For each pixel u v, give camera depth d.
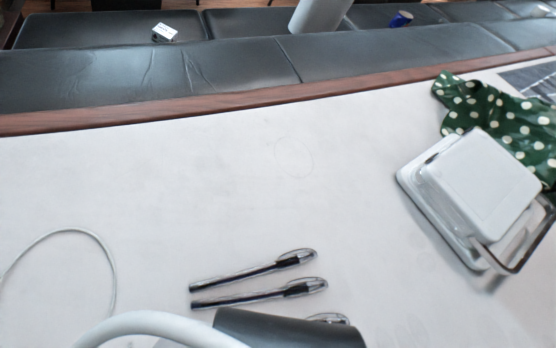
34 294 0.211
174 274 0.238
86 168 0.304
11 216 0.255
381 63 0.589
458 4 1.722
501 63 0.569
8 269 0.218
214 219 0.279
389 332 0.214
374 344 0.207
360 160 0.352
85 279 0.226
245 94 0.417
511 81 0.523
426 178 0.296
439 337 0.212
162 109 0.378
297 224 0.283
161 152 0.331
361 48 0.626
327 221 0.288
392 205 0.308
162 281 0.232
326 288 0.239
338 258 0.260
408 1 1.897
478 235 0.247
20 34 1.004
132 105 0.377
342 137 0.378
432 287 0.243
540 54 0.622
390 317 0.223
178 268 0.242
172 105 0.385
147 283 0.230
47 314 0.203
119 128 0.349
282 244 0.267
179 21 1.183
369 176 0.335
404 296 0.236
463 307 0.230
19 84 0.430
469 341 0.210
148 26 1.127
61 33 1.025
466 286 0.244
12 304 0.203
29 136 0.323
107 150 0.324
